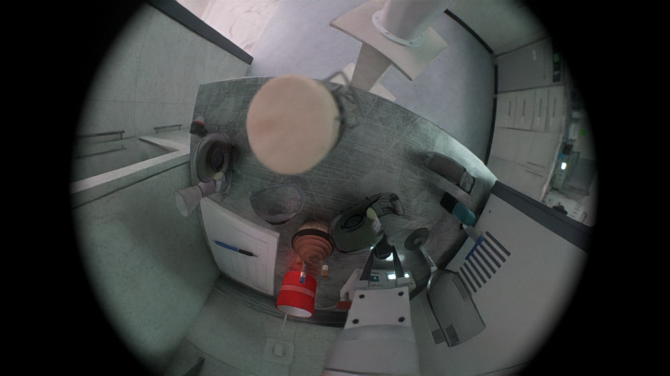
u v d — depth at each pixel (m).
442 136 0.172
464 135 0.951
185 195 0.129
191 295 0.156
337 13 0.573
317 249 0.176
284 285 0.236
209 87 0.140
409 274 0.245
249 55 0.673
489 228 0.165
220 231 0.229
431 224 0.228
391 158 0.188
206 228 0.231
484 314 0.074
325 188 0.205
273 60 0.784
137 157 0.165
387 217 0.220
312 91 0.054
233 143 0.182
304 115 0.061
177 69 0.207
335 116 0.065
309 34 0.689
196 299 0.170
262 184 0.204
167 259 0.115
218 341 0.116
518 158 0.475
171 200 0.148
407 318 0.072
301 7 0.521
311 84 0.053
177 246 0.155
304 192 0.207
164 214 0.126
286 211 0.219
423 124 0.168
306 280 0.256
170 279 0.106
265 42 0.689
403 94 0.889
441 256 0.268
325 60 0.808
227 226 0.222
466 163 0.184
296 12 0.550
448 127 0.947
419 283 0.311
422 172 0.194
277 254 0.256
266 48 0.721
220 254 0.261
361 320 0.086
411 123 0.170
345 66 0.828
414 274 0.287
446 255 0.269
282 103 0.060
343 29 0.158
